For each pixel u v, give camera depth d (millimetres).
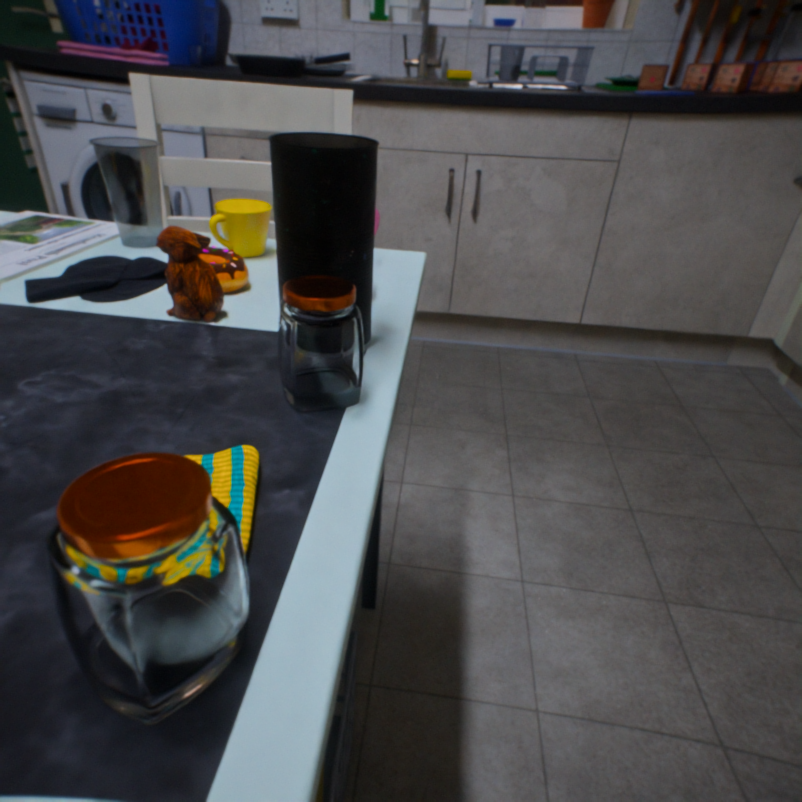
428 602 1308
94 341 628
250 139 2138
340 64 2258
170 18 2159
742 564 1464
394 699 1116
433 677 1157
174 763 272
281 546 385
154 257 876
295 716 292
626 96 1923
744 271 2162
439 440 1852
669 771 1043
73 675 306
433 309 2363
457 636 1238
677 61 2308
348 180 540
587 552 1466
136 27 2191
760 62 2055
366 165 546
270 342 648
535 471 1738
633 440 1907
